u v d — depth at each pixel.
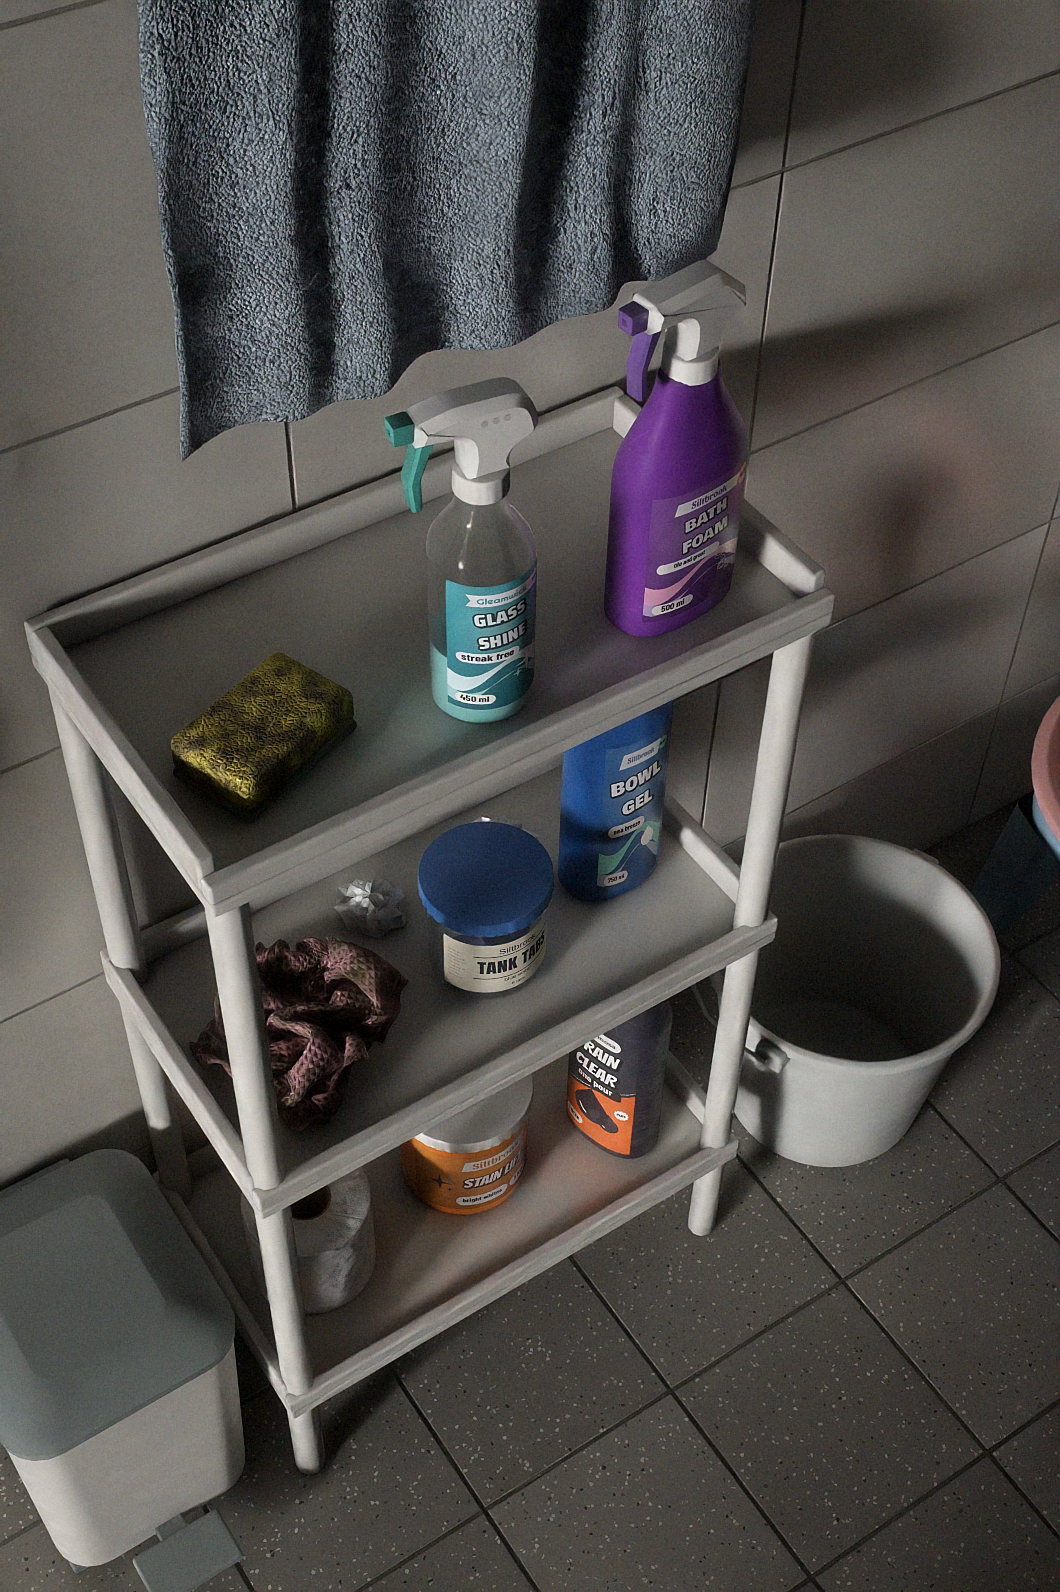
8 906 1.433
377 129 1.035
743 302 1.160
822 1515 1.726
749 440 1.578
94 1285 1.551
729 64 1.139
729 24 1.118
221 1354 1.530
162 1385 1.510
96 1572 1.683
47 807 1.390
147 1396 1.505
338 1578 1.683
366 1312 1.694
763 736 1.406
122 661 1.275
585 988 1.529
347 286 1.094
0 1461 1.746
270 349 1.090
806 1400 1.797
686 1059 2.042
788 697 1.364
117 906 1.447
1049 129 1.539
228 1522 1.713
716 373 1.187
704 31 1.110
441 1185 1.722
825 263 1.490
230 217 1.025
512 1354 1.822
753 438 1.577
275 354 1.094
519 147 1.085
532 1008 1.516
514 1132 1.685
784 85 1.347
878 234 1.503
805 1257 1.893
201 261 1.029
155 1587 1.642
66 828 1.415
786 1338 1.837
